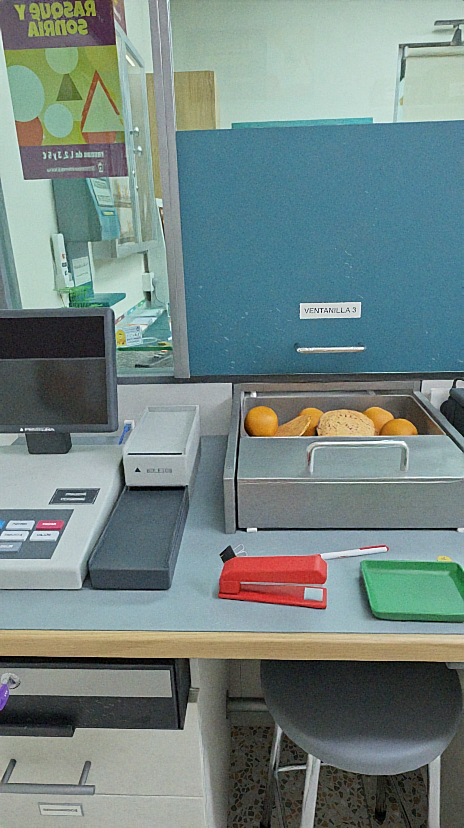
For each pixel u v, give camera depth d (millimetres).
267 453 836
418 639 581
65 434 884
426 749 735
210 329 1052
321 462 800
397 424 968
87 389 843
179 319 1041
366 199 953
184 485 843
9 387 849
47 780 761
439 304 1015
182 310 1034
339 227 973
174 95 919
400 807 1034
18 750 740
